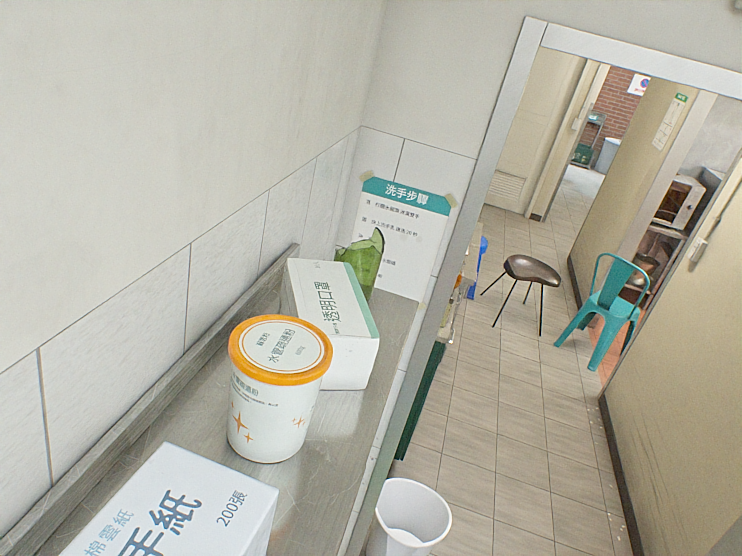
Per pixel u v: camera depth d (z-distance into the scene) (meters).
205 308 0.632
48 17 0.291
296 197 0.851
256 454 0.536
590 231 5.122
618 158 4.976
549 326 4.316
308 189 0.904
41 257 0.343
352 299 0.701
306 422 0.544
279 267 0.832
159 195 0.456
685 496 2.286
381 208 1.225
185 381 0.607
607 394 3.463
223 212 0.596
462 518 2.494
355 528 1.723
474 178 1.138
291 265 0.742
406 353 1.387
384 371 0.720
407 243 1.248
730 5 0.914
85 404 0.447
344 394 0.662
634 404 3.038
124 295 0.452
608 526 2.655
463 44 1.037
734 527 1.496
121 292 0.446
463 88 1.072
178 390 0.595
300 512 0.505
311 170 0.885
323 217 1.078
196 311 0.609
